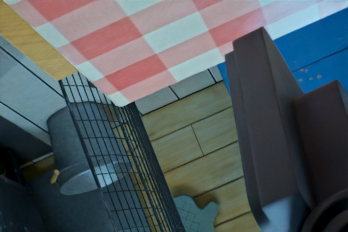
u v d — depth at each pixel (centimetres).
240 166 307.0
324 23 271.5
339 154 12.4
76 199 311.9
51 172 315.8
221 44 60.4
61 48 51.5
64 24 48.8
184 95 315.2
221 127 311.4
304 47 271.0
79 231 309.1
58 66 63.4
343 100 13.3
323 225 11.1
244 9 56.3
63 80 262.6
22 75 248.5
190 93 315.7
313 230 11.0
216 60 62.8
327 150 12.6
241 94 13.1
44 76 254.8
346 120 12.9
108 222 307.9
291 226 11.5
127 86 61.0
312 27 271.9
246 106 12.9
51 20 47.8
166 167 311.8
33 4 45.4
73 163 275.5
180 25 54.9
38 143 303.2
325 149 12.6
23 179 296.1
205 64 62.7
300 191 11.2
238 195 304.9
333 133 12.8
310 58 269.9
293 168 11.5
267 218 11.5
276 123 12.3
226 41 60.2
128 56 56.3
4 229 256.4
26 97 263.8
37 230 284.2
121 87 60.7
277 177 11.5
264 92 12.9
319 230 11.1
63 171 277.7
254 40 13.9
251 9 56.7
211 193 306.8
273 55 14.0
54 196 313.6
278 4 57.6
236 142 309.3
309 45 270.8
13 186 279.7
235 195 305.1
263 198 11.3
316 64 269.1
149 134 315.7
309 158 12.7
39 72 250.9
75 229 309.5
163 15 52.6
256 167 11.8
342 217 10.9
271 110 12.5
